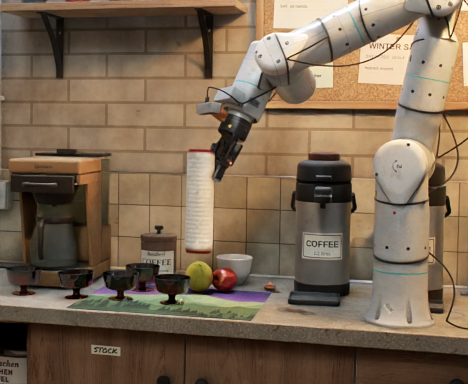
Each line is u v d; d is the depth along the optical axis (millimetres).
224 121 2243
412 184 2025
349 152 2622
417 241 2052
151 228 2782
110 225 2720
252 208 2696
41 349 2275
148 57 2767
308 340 2057
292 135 2663
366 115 2605
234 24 2693
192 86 2735
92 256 2563
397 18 2045
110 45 2797
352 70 2594
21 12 2697
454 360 2013
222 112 2240
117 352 2221
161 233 2624
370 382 2064
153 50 2762
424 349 1990
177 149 2757
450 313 2208
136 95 2783
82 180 2466
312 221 2392
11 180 2482
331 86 2610
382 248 2077
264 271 2696
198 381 2140
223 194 2717
